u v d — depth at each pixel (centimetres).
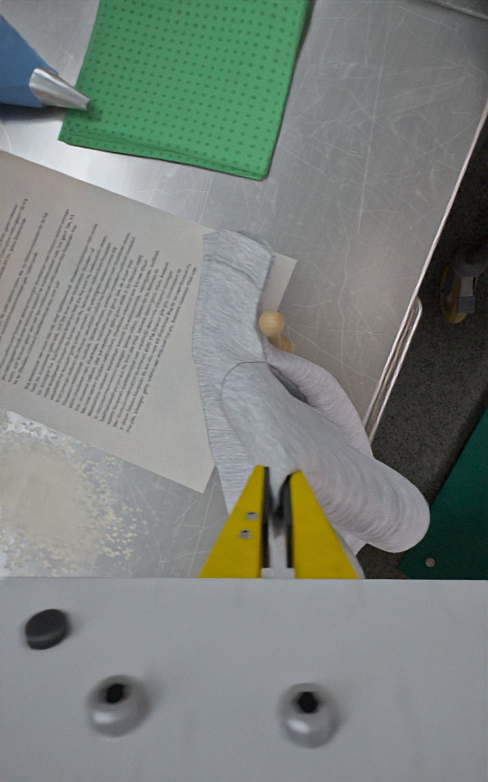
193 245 37.8
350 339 36.5
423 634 7.1
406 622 7.3
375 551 118.1
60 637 7.1
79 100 37.6
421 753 5.6
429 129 37.3
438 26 37.9
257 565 11.3
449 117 37.3
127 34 39.1
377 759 5.5
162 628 7.3
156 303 37.7
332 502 18.2
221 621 7.4
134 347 37.5
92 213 38.6
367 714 6.0
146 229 38.2
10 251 38.8
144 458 36.8
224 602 7.8
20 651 7.0
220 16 38.2
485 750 5.6
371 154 37.5
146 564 36.3
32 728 5.9
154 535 36.4
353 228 37.1
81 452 37.3
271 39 37.7
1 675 6.6
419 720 5.9
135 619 7.5
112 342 37.7
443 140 37.2
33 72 37.5
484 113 37.1
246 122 37.8
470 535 115.6
